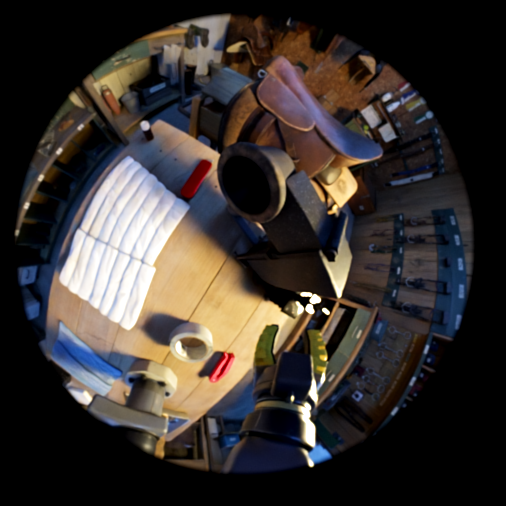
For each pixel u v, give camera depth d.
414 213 0.819
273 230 0.165
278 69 0.147
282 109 0.220
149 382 0.162
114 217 0.201
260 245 0.287
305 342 0.115
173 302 0.259
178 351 0.219
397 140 0.674
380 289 0.976
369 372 0.530
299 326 1.319
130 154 0.213
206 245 0.291
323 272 0.137
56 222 0.412
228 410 1.026
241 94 0.206
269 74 0.162
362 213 1.702
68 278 0.128
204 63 0.722
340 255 0.154
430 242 0.534
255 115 0.249
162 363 0.231
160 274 0.252
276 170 0.090
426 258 0.562
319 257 0.129
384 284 0.956
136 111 0.600
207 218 0.292
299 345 1.236
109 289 0.183
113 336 0.186
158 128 0.235
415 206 0.815
